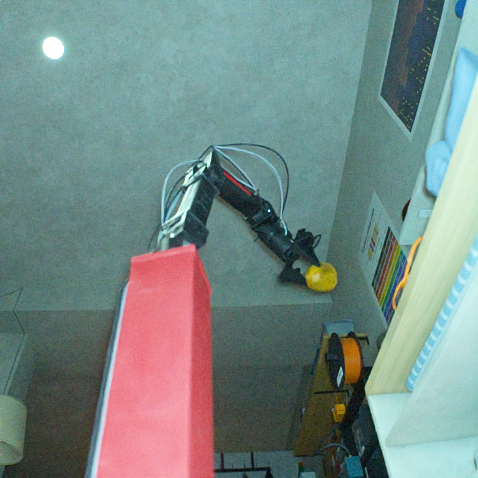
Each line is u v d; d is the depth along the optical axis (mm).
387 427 858
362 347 2124
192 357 502
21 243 2624
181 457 403
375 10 1815
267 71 2036
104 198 2449
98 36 1884
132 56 1953
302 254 1054
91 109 2105
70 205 2465
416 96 1487
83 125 2157
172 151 2284
